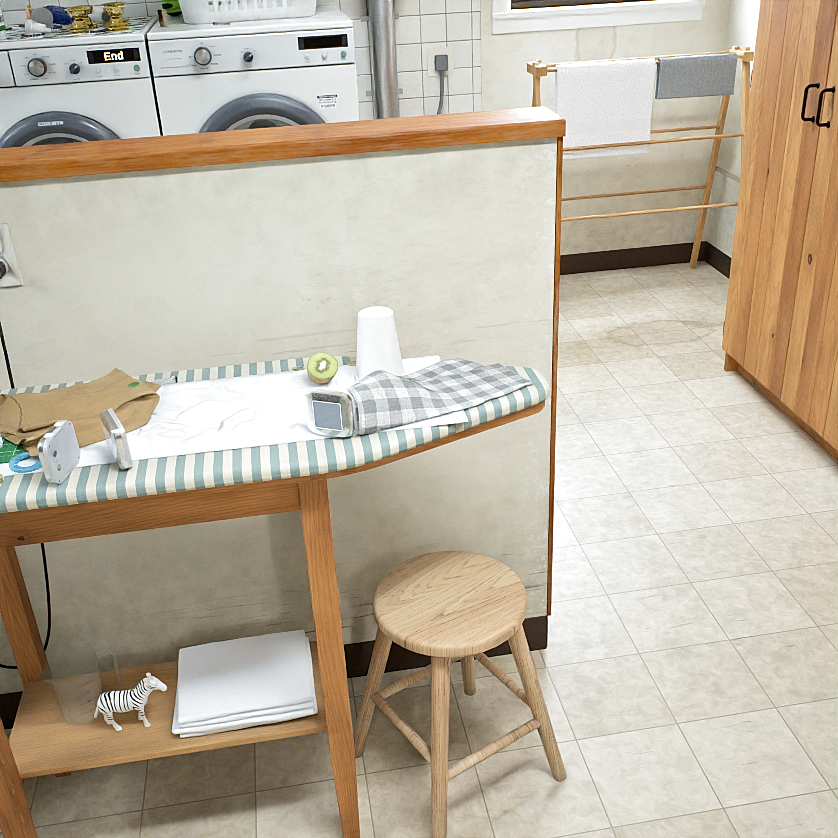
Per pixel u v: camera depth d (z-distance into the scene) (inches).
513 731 74.35
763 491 114.43
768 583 99.13
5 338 69.90
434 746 69.86
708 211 183.46
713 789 76.57
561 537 107.95
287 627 85.93
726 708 84.14
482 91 166.44
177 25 132.78
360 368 65.02
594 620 95.23
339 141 66.97
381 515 82.16
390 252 71.71
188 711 69.04
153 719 71.16
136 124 130.02
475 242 72.44
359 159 68.23
